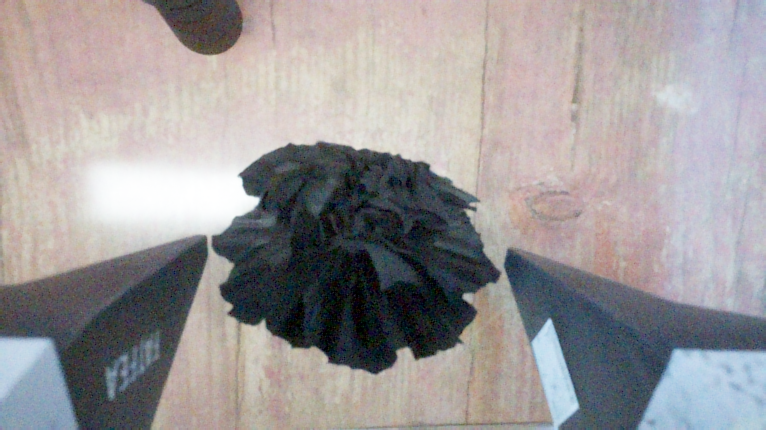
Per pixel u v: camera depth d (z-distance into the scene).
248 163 0.219
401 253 0.113
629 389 0.070
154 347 0.082
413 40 0.224
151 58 0.209
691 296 0.259
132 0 0.206
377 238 0.112
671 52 0.244
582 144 0.241
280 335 0.103
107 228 0.213
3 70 0.201
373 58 0.222
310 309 0.101
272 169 0.135
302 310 0.108
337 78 0.221
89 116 0.207
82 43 0.204
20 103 0.203
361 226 0.103
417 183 0.113
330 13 0.218
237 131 0.217
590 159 0.243
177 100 0.212
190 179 0.216
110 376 0.066
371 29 0.221
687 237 0.255
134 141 0.211
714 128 0.251
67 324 0.059
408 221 0.108
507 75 0.232
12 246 0.208
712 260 0.259
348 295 0.107
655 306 0.080
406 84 0.226
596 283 0.093
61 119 0.206
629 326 0.071
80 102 0.206
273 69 0.217
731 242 0.259
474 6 0.227
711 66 0.248
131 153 0.211
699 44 0.245
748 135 0.255
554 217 0.243
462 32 0.227
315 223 0.107
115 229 0.213
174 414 0.225
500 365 0.247
